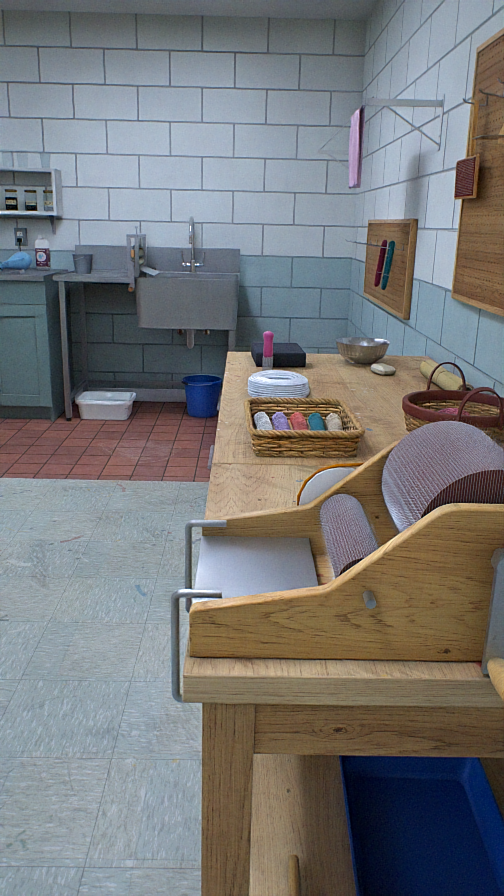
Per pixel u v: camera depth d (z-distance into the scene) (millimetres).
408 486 865
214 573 918
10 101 4578
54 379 4570
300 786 1440
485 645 777
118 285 4920
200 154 4679
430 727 838
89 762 1713
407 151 3255
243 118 4618
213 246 4849
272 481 1369
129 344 5039
